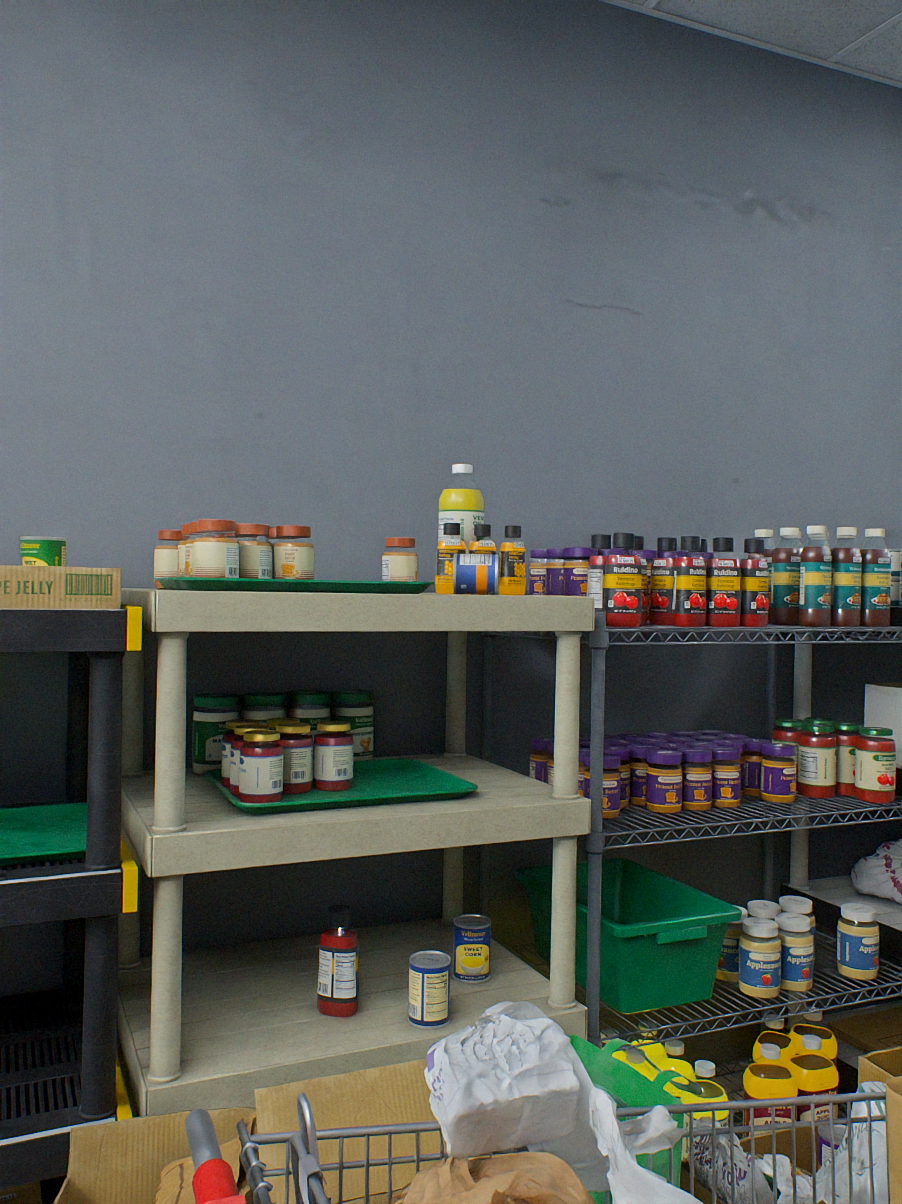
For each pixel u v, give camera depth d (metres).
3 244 2.017
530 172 2.496
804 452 2.873
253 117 2.215
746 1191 1.811
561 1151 0.953
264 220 2.228
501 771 2.179
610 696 2.623
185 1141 1.570
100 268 2.091
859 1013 2.941
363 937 2.267
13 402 2.029
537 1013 0.995
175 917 1.605
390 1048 1.744
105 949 1.566
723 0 2.569
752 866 2.825
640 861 2.671
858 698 2.975
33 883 1.505
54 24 2.049
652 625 2.173
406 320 2.370
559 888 1.902
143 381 2.130
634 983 2.085
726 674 2.776
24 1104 1.613
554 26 2.515
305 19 2.258
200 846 1.604
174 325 2.154
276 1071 1.662
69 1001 2.002
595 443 2.589
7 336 2.023
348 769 1.931
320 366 2.287
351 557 2.326
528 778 2.104
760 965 2.195
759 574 2.178
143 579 2.138
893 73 2.918
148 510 2.139
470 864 2.466
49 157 2.049
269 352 2.238
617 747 2.251
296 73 2.252
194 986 1.980
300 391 2.269
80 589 1.536
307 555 1.866
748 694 2.808
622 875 2.534
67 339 2.068
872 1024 2.795
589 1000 1.992
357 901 2.348
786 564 2.333
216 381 2.192
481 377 2.452
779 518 2.841
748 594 2.175
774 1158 1.084
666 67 2.653
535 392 2.514
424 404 2.393
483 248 2.448
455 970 2.033
